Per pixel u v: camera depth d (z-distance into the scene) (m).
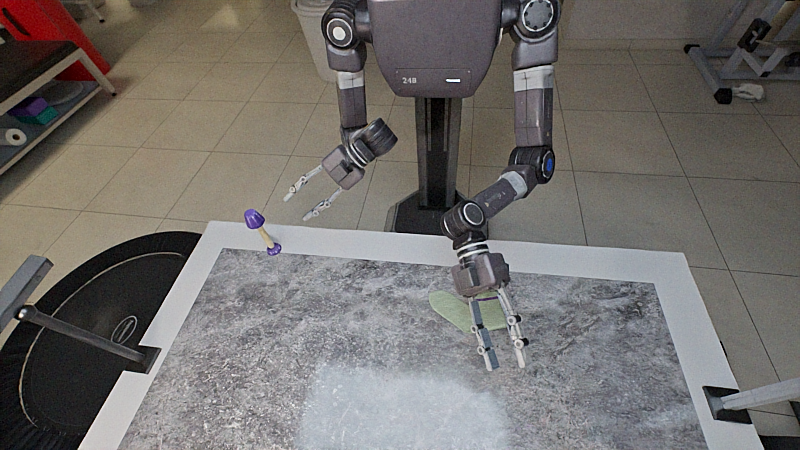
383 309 0.830
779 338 1.369
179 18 3.895
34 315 0.571
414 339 0.780
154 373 0.784
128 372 0.790
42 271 0.580
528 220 1.815
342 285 0.878
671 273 0.824
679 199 1.815
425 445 0.656
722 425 0.637
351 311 0.833
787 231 1.649
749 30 2.125
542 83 0.774
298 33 3.403
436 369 0.737
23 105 2.450
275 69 3.009
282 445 0.676
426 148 1.294
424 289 0.852
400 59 0.824
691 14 2.478
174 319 0.861
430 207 1.576
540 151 0.809
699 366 0.699
